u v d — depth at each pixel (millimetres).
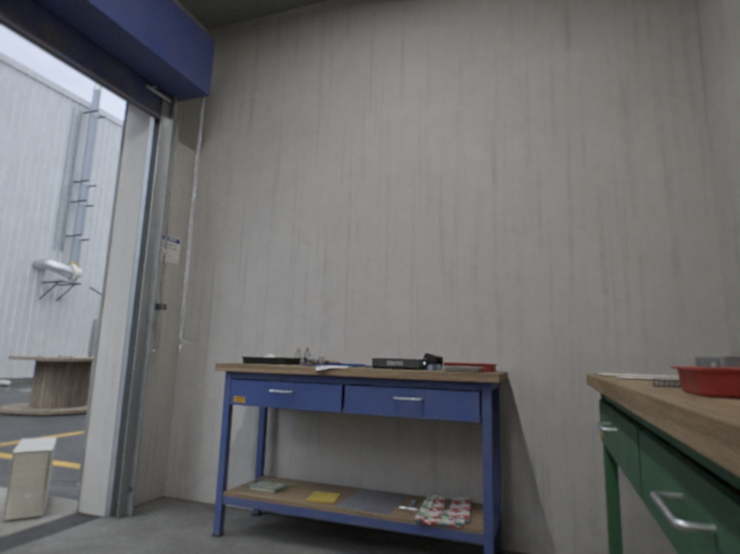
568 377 2446
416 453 2639
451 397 2183
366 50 3196
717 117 2282
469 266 2715
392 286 2851
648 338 2355
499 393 2546
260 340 3094
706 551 537
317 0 3380
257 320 3127
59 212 13443
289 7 3456
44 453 2726
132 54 2738
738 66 2023
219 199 3403
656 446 772
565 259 2548
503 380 2296
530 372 2511
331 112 3207
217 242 3344
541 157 2682
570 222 2571
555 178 2637
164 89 3096
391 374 2265
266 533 2540
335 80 3240
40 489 2696
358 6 3279
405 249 2863
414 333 2758
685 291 2335
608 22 2684
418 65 3045
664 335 2334
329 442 2819
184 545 2354
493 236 2698
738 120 2042
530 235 2630
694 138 2436
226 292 3247
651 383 1039
